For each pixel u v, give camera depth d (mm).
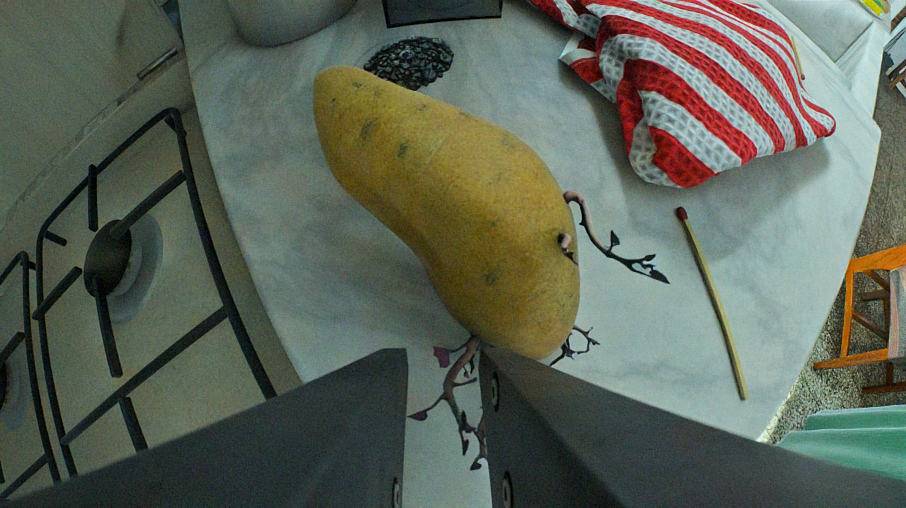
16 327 197
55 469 131
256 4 162
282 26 180
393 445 58
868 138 185
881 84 1824
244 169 157
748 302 133
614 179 155
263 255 141
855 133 184
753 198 154
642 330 130
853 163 170
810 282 136
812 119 152
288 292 135
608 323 131
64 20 139
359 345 128
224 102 176
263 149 161
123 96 234
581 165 157
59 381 184
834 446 585
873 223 1192
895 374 880
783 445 784
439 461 113
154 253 229
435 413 120
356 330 130
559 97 173
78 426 146
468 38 190
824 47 491
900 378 868
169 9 255
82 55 172
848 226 149
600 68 161
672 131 128
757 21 164
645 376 123
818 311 130
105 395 186
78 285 219
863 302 1029
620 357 127
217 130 167
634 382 123
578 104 171
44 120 177
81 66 178
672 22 148
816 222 150
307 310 133
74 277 184
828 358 950
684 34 141
